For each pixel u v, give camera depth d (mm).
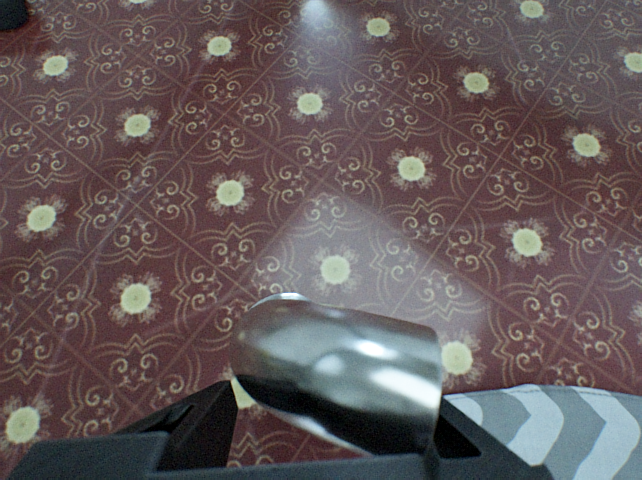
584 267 174
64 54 213
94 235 180
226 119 199
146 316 168
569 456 141
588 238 178
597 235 179
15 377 161
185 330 166
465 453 97
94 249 178
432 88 204
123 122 199
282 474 65
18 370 162
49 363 163
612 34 215
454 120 198
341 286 172
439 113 200
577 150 193
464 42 214
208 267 175
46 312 169
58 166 191
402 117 199
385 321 91
